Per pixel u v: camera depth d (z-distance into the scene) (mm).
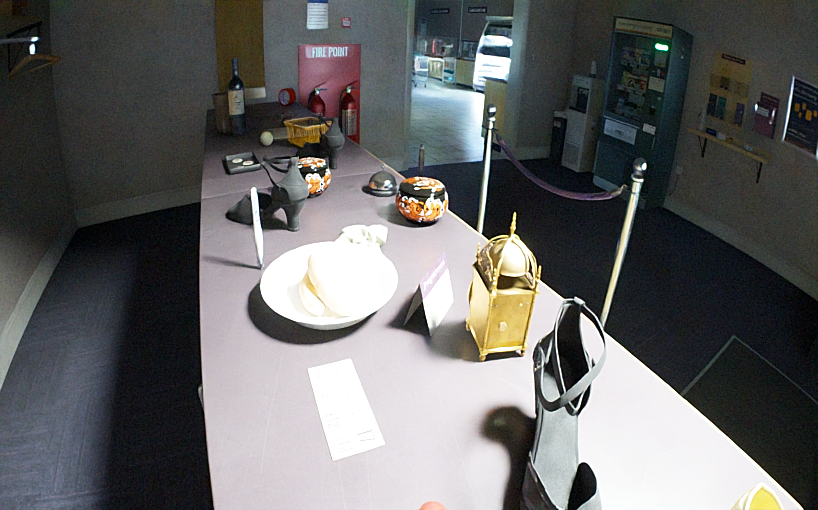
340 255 730
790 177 2707
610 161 4263
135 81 2822
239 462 385
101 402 1465
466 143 5864
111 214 3087
